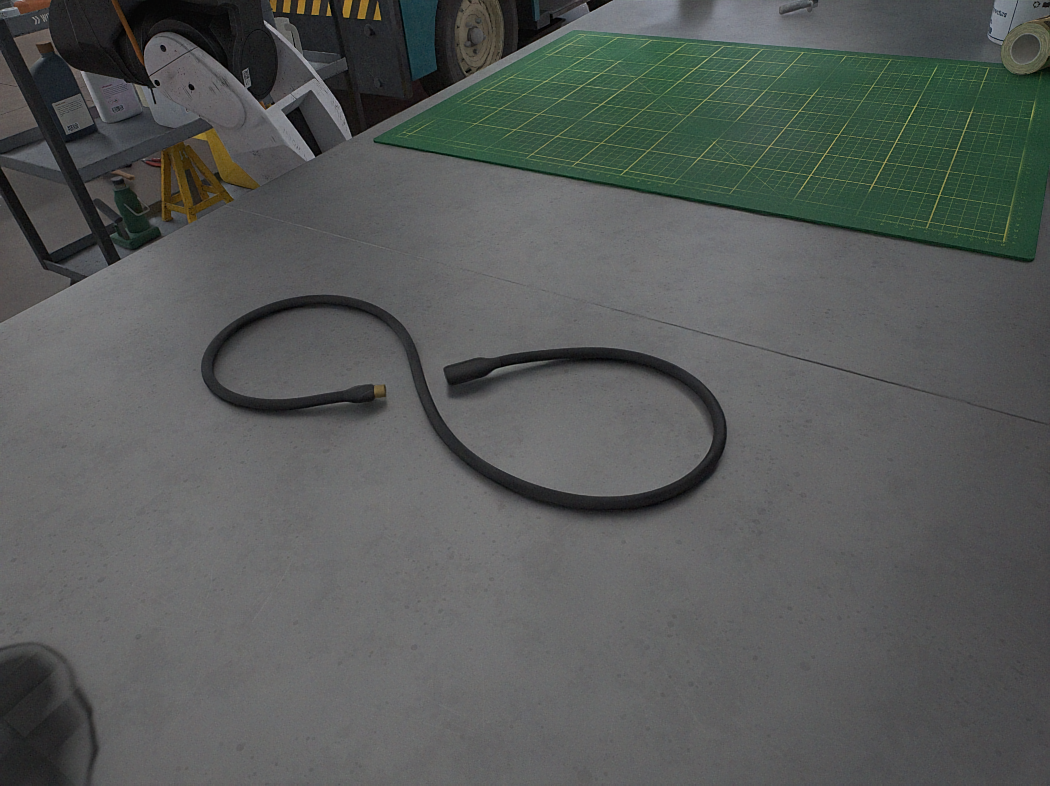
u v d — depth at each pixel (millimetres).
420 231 590
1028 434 369
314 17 2842
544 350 440
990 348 424
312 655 302
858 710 268
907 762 253
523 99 816
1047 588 301
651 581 318
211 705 288
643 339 455
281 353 471
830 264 507
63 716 288
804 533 332
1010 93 725
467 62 3207
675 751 262
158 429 421
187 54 885
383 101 3614
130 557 349
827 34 935
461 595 319
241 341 485
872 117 702
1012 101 708
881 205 563
